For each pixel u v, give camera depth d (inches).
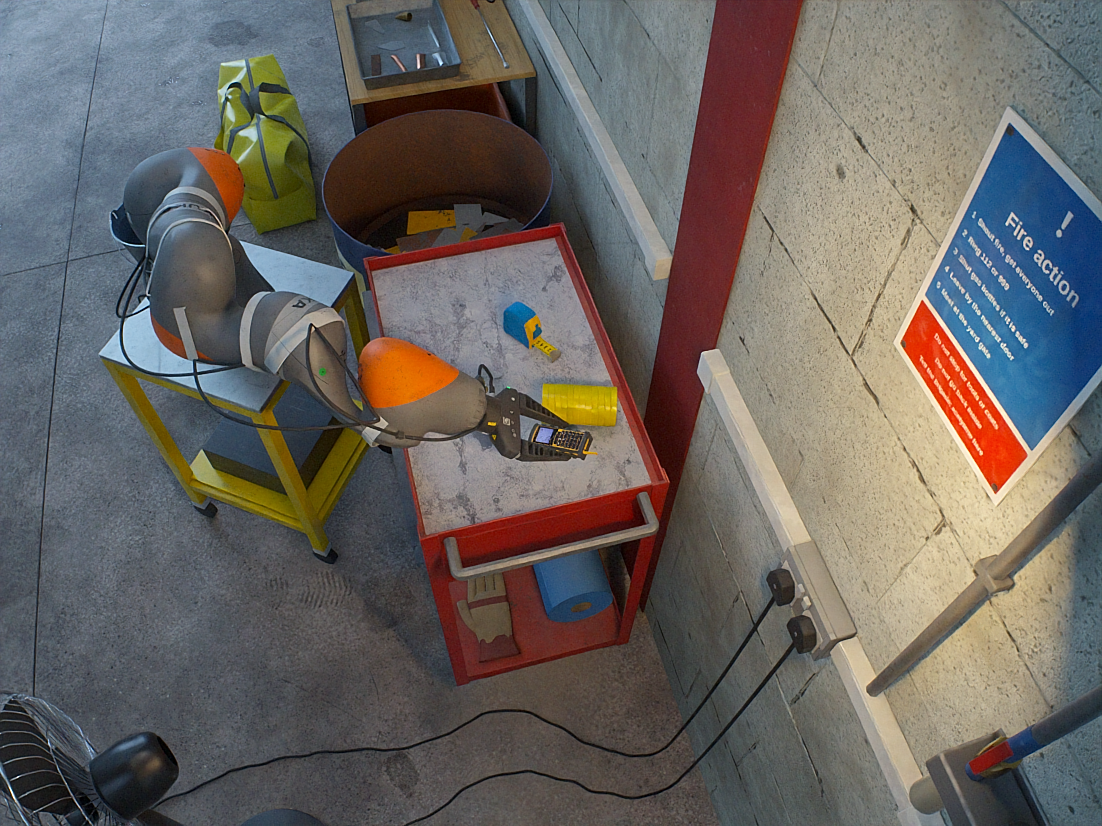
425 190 96.13
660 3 51.98
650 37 54.96
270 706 85.83
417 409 49.92
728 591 63.72
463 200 98.03
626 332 76.44
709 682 73.58
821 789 53.12
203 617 91.30
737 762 70.13
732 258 49.52
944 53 28.28
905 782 39.72
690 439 64.69
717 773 76.79
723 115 46.32
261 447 89.33
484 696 86.98
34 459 102.75
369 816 79.81
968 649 34.39
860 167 35.15
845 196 36.82
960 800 31.67
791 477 48.62
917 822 38.59
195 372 51.42
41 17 166.86
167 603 92.13
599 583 82.36
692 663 77.72
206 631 90.37
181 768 81.81
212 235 51.44
